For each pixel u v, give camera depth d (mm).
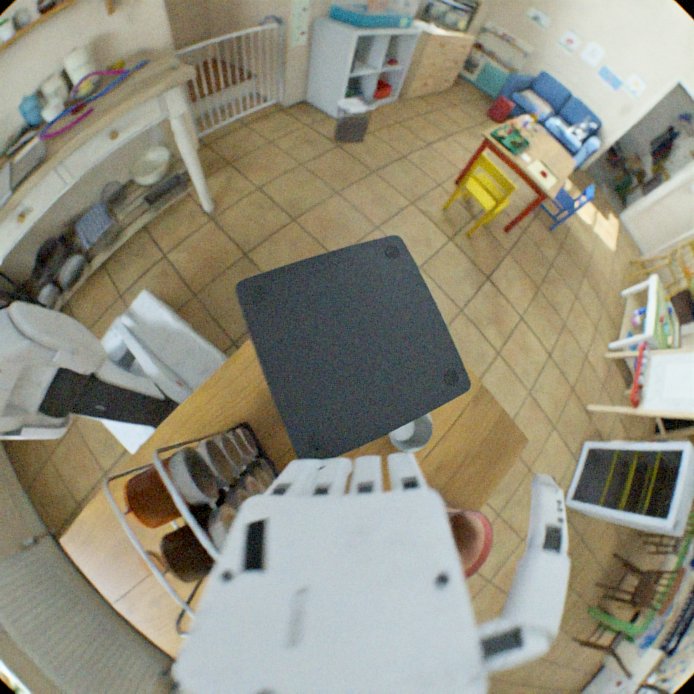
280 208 1472
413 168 1710
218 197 1430
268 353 234
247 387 523
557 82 1603
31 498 835
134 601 357
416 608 52
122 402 529
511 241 1714
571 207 1603
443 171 1758
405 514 86
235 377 523
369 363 246
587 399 1561
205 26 1184
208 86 1437
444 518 81
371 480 121
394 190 1627
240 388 520
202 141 1516
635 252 2240
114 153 1017
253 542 78
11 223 445
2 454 805
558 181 1306
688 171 1066
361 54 1391
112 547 386
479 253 1627
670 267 1450
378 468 136
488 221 1657
